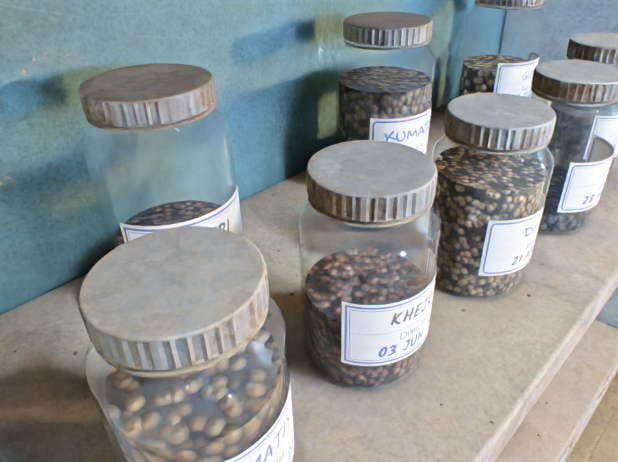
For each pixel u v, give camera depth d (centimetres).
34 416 30.8
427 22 45.2
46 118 36.4
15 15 32.7
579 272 41.7
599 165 42.4
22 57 33.9
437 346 35.1
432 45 69.6
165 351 17.2
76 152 38.9
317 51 53.9
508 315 37.6
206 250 21.1
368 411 30.7
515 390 31.8
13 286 39.0
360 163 27.9
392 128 47.4
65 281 42.1
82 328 37.2
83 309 18.1
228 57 45.9
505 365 33.5
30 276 39.7
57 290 41.0
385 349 29.5
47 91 35.8
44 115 36.2
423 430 29.5
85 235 41.9
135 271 19.9
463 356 34.3
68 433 29.7
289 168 57.3
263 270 19.9
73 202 40.1
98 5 36.3
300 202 52.5
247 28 46.3
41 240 39.4
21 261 38.8
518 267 37.5
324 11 52.6
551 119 32.9
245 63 47.6
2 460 28.4
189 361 17.6
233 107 48.4
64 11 34.8
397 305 27.9
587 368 81.5
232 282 19.2
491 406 30.8
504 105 35.3
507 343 35.2
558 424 72.9
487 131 32.4
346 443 28.9
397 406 30.9
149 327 17.3
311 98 55.8
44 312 38.7
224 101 47.4
